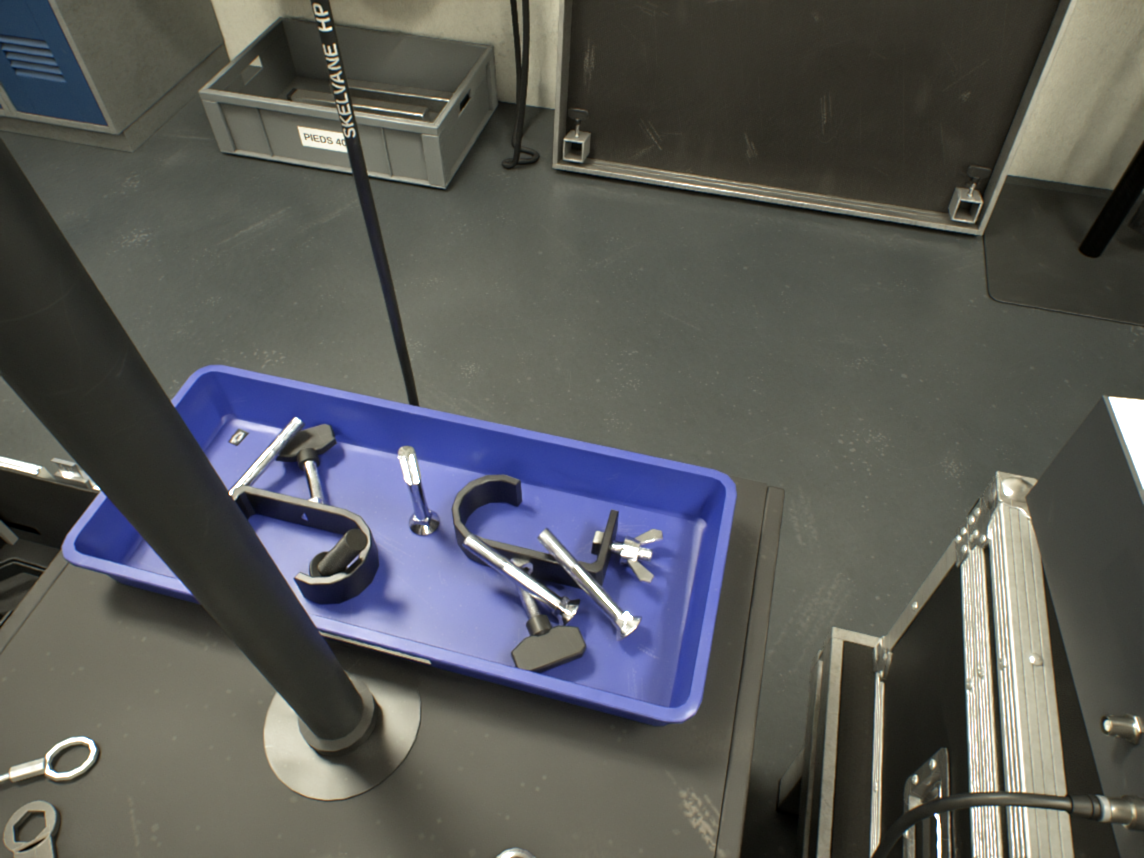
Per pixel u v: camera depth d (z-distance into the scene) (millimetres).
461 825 485
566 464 617
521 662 526
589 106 1925
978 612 544
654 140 1934
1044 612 494
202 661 550
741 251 1801
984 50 1653
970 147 1768
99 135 2026
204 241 1818
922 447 1454
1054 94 1825
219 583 332
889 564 1303
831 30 1701
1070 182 1965
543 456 618
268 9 2177
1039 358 1595
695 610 554
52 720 524
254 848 477
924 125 1765
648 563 595
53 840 477
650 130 1922
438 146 1842
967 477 1412
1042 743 445
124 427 253
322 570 563
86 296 226
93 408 242
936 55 1679
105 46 1889
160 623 567
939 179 1824
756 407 1512
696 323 1655
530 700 534
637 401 1521
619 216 1880
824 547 1322
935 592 646
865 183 1870
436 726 523
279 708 528
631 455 599
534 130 2111
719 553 547
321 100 2095
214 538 312
